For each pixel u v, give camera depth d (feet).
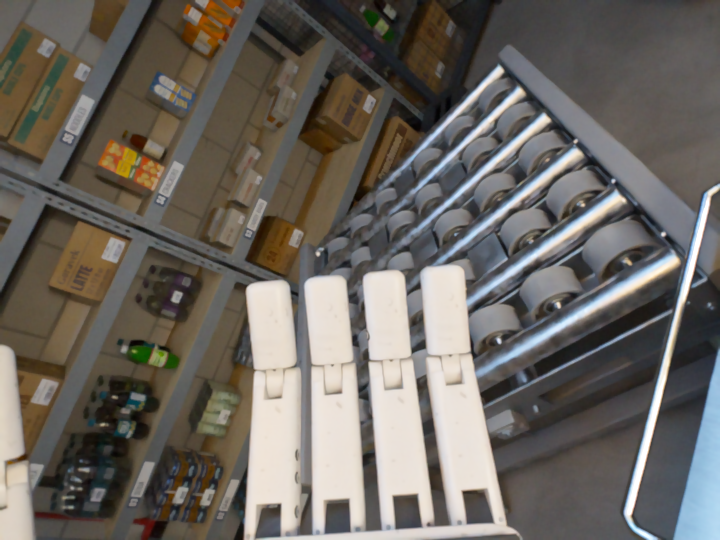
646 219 2.260
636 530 1.427
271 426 0.428
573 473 4.210
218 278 6.000
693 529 1.277
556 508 4.206
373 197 4.647
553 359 4.829
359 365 3.460
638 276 2.003
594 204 2.362
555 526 4.149
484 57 8.237
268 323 0.448
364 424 3.118
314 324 0.447
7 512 0.316
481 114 3.986
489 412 2.655
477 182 3.347
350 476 0.399
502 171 3.284
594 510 3.949
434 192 3.765
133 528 6.925
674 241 2.007
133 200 6.556
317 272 4.961
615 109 5.469
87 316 6.103
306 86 6.375
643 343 2.202
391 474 0.397
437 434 0.430
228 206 7.194
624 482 3.853
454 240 3.184
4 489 0.328
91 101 4.867
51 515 6.079
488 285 2.733
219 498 6.168
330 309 0.445
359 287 3.998
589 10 6.518
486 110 3.725
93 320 5.144
